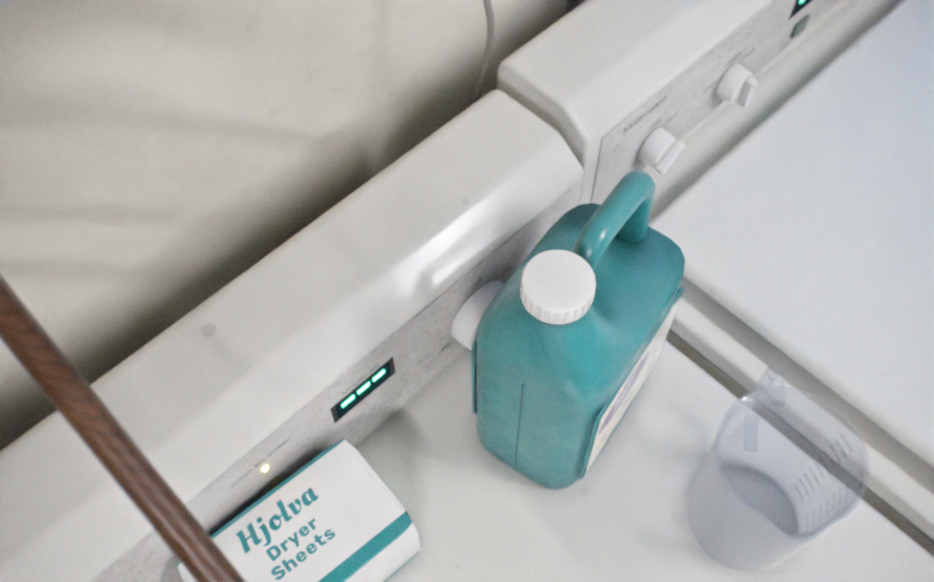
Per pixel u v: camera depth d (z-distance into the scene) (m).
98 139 0.744
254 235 0.979
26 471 0.670
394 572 0.793
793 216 0.947
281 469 0.771
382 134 1.031
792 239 0.933
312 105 0.911
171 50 0.740
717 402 0.880
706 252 0.926
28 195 0.730
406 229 0.776
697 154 1.037
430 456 0.857
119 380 0.707
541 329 0.633
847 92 1.034
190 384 0.704
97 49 0.689
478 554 0.809
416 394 0.889
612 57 0.875
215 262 0.960
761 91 1.085
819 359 0.862
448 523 0.824
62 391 0.332
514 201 0.807
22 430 0.908
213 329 0.729
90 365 0.920
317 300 0.741
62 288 0.823
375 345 0.752
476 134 0.829
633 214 0.716
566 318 0.613
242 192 0.919
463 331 0.827
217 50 0.775
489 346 0.678
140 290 0.902
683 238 0.935
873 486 0.853
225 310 0.738
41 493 0.661
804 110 1.021
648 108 0.901
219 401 0.698
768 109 1.070
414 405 0.884
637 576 0.797
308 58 0.863
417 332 0.793
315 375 0.728
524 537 0.816
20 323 0.331
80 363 0.907
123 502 0.667
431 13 0.954
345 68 0.911
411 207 0.788
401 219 0.781
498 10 1.039
